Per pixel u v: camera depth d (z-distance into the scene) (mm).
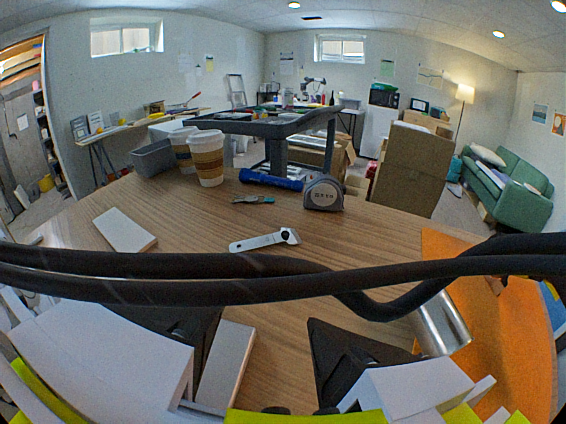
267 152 1243
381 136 2458
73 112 1086
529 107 1071
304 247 291
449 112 2236
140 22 1329
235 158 2797
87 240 274
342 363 57
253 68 3145
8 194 1189
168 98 2008
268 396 125
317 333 87
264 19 2193
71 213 345
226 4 1567
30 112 1449
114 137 1583
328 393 55
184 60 1963
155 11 1288
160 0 1108
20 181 1602
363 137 2747
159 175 518
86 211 356
